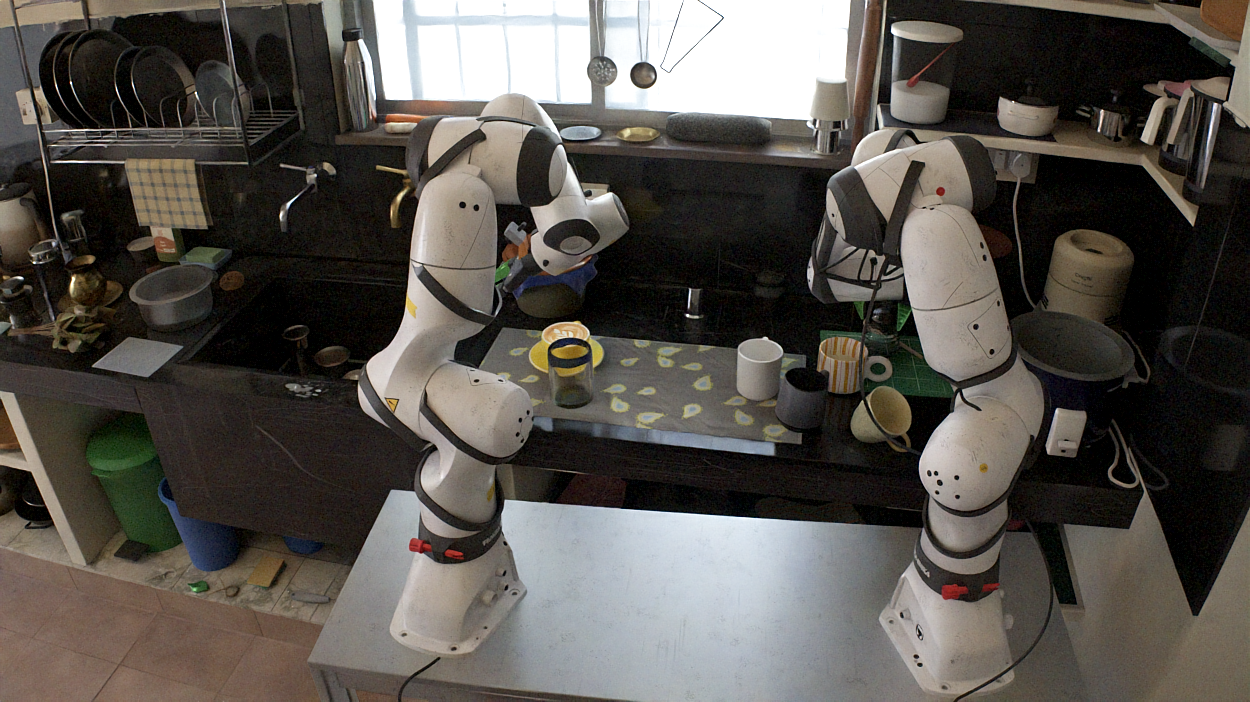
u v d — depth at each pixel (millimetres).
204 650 2169
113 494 2198
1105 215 1809
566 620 1323
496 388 1157
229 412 1796
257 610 2156
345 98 2060
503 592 1355
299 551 2314
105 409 2307
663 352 1861
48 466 2102
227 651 2169
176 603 2227
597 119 2047
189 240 2339
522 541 1468
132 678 2080
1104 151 1583
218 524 2202
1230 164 1195
